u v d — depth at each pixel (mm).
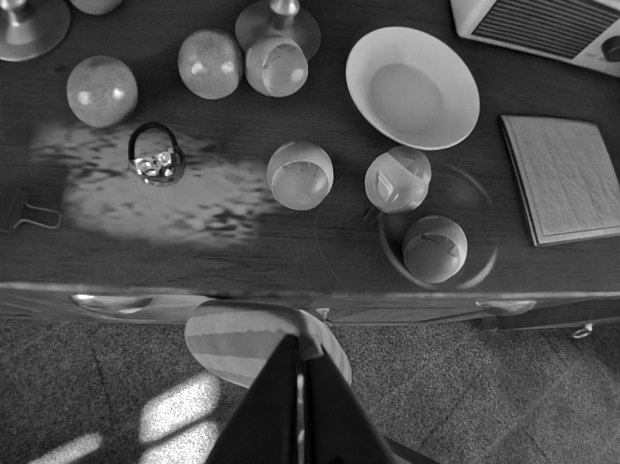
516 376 1271
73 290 296
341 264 340
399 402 1177
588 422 1284
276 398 129
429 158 382
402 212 330
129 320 934
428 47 389
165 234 317
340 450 113
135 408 1035
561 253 388
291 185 297
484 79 423
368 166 367
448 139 363
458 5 414
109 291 301
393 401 1175
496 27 400
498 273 368
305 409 128
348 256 343
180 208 324
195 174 334
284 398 130
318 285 332
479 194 384
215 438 1057
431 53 391
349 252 344
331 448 114
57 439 974
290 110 366
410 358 1216
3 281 284
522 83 434
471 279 360
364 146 371
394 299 351
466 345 1262
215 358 269
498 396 1242
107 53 345
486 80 423
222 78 316
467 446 1184
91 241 304
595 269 393
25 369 999
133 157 313
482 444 1194
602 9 361
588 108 449
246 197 338
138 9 362
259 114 359
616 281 395
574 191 399
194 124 344
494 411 1227
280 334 177
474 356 1258
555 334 1337
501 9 375
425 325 1251
